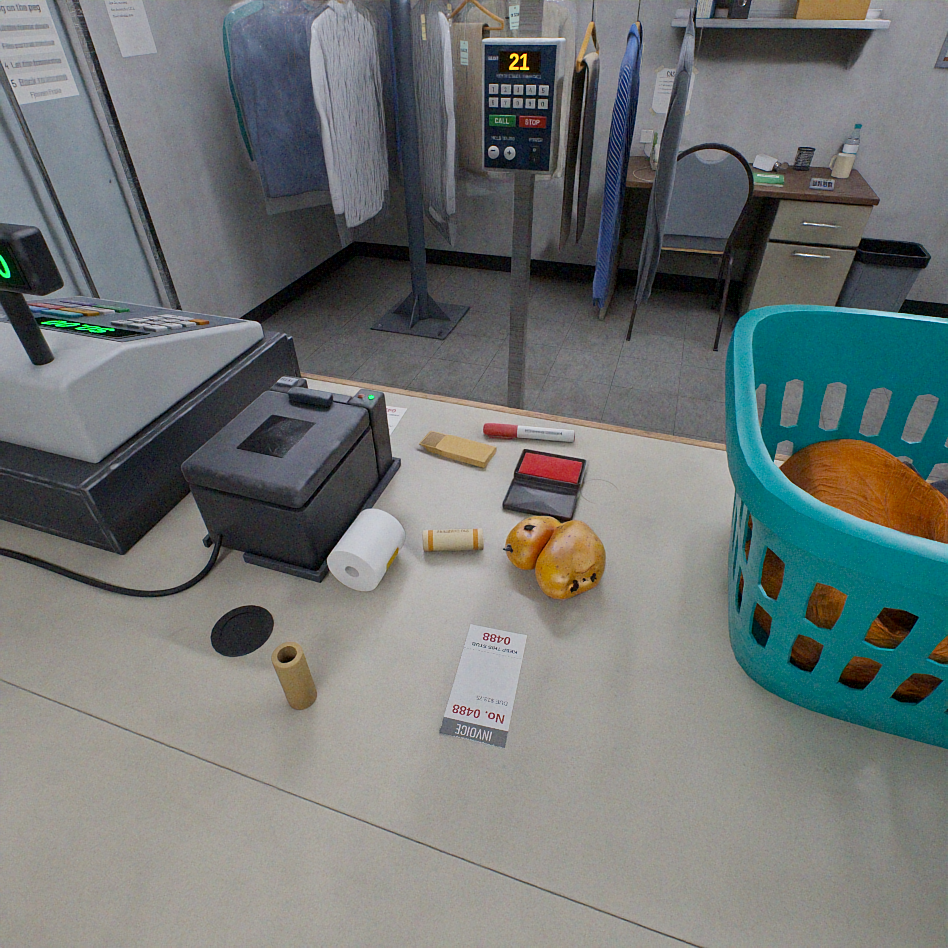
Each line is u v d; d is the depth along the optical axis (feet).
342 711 1.768
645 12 9.401
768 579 1.837
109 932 1.345
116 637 1.981
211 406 2.582
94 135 7.090
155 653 1.931
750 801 1.555
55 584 2.165
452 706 1.775
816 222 8.764
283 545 2.128
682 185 8.714
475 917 1.364
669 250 9.652
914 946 1.306
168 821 1.531
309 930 1.347
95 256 7.423
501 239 12.426
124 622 2.029
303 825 1.522
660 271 11.783
